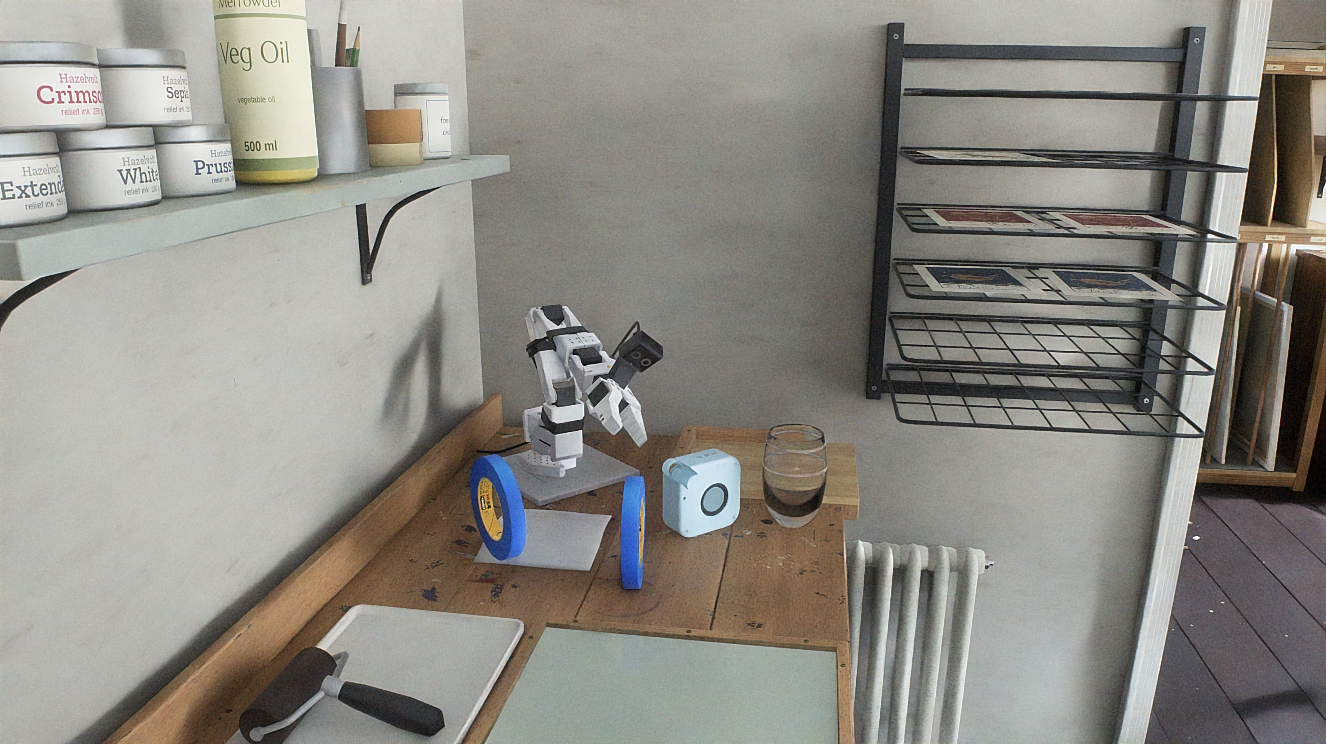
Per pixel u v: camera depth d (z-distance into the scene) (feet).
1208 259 4.490
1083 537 5.076
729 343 5.078
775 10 4.552
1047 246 4.668
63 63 1.730
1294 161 10.957
